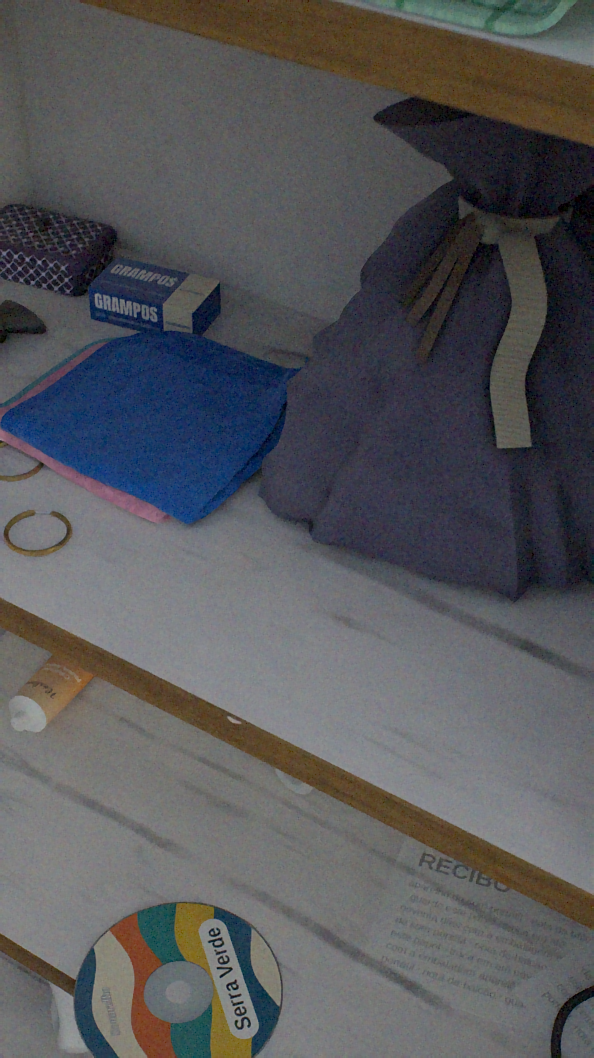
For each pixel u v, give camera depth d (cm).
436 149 55.1
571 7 37.2
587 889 52.4
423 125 53.8
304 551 66.0
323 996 82.0
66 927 85.1
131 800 92.3
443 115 55.8
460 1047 79.8
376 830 90.9
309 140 74.5
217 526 67.2
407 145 71.4
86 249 81.1
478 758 56.9
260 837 90.3
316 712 58.6
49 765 94.3
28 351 77.8
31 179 87.4
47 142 85.0
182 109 77.9
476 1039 80.2
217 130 77.4
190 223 82.3
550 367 58.5
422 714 58.6
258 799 92.5
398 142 71.5
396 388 60.4
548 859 53.3
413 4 36.4
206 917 85.5
